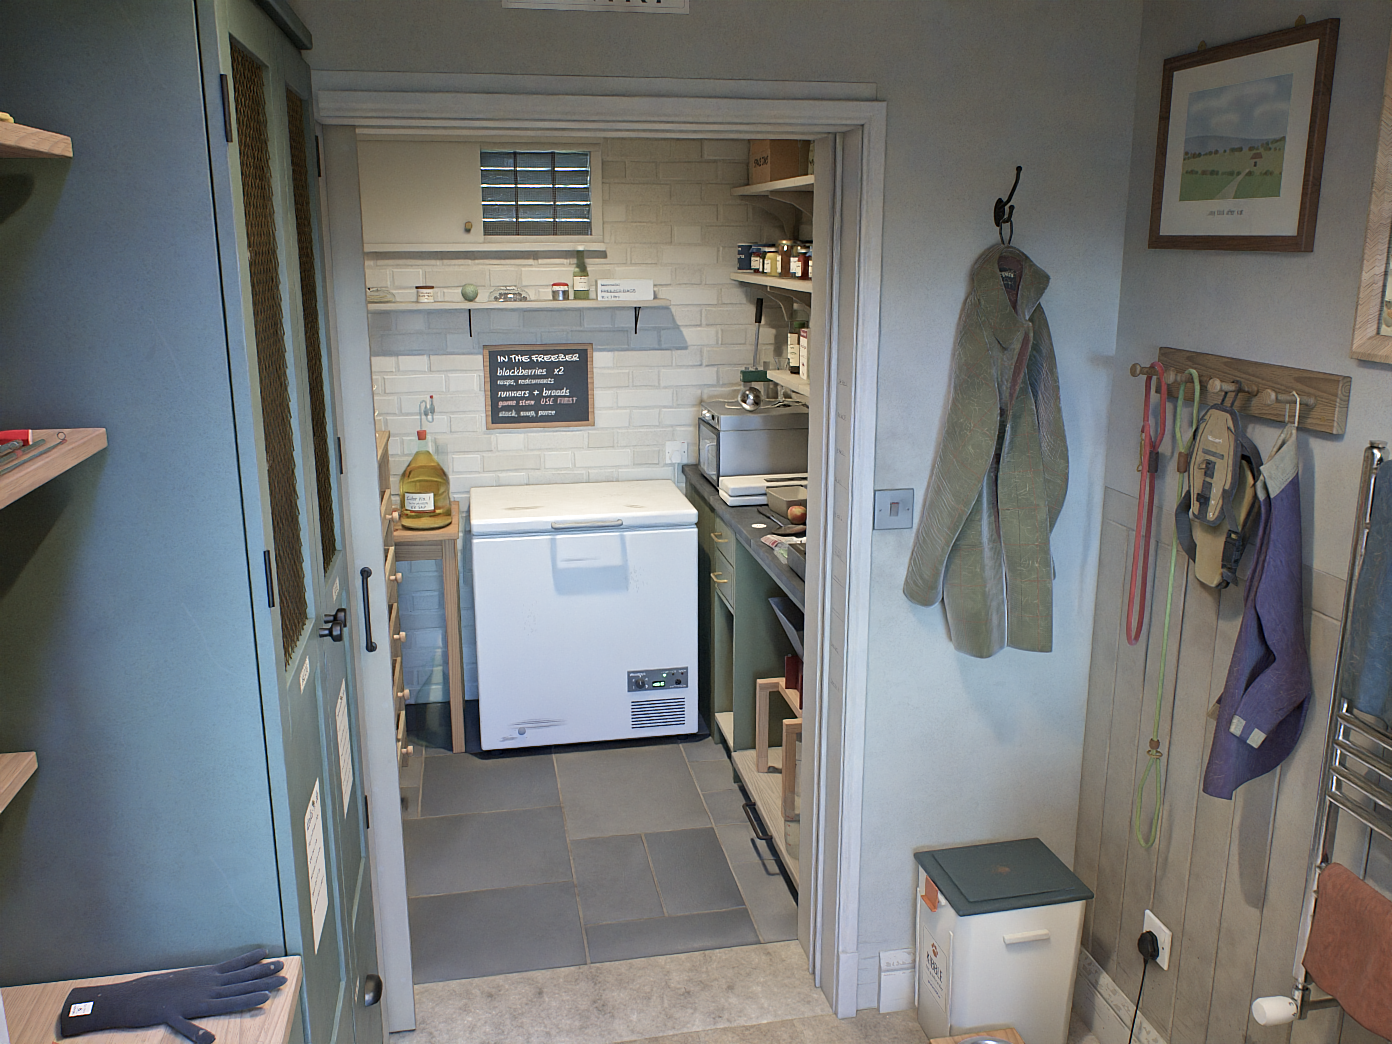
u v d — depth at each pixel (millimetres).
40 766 1368
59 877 1403
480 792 3738
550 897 3144
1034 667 2564
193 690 1382
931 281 2314
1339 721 1696
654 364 4315
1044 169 2305
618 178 4138
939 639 2502
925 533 2378
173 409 1305
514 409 4242
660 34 2108
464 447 4251
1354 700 1636
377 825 2477
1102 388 2439
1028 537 2347
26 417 1277
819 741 2673
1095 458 2474
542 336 4214
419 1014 2671
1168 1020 2341
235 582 1362
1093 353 2417
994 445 2279
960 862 2520
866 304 2283
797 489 3728
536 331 4209
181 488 1326
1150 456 2222
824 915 2706
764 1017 2660
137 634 1354
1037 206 2320
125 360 1283
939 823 2610
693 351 4332
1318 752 1882
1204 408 2136
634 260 4214
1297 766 1933
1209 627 2152
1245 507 1948
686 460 4414
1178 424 2119
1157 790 2236
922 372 2354
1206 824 2188
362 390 2263
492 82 2071
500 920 3039
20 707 1348
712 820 3562
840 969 2621
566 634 3914
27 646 1334
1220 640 2121
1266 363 1949
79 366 1276
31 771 1335
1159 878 2351
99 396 1287
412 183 3978
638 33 2100
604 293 4106
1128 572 2414
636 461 4387
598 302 4075
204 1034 1304
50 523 1308
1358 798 1799
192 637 1367
